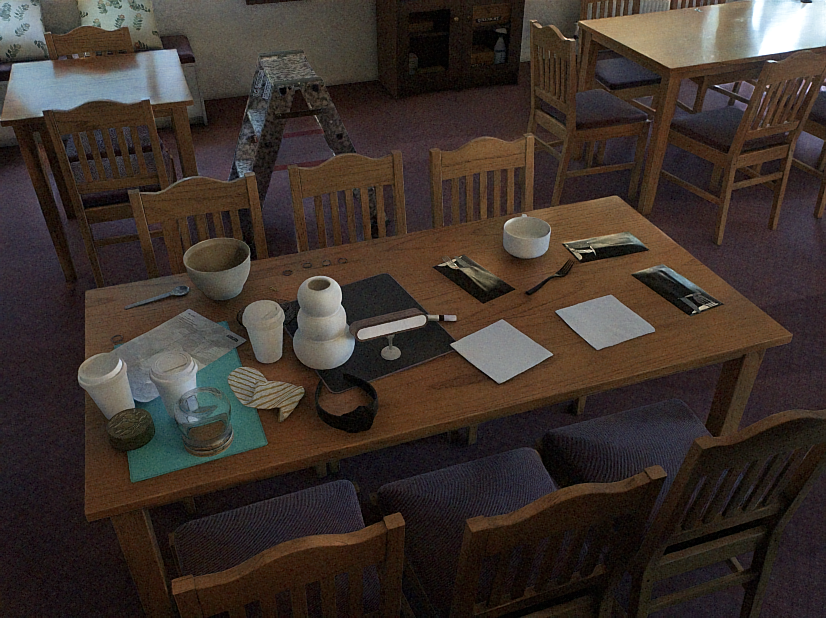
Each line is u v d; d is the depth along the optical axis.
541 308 1.850
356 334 1.621
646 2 5.667
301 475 2.393
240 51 5.001
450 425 1.545
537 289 1.911
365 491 2.339
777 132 3.329
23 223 3.732
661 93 3.431
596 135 3.617
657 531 1.531
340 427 1.501
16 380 2.779
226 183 2.221
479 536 1.205
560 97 3.828
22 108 2.949
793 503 1.629
